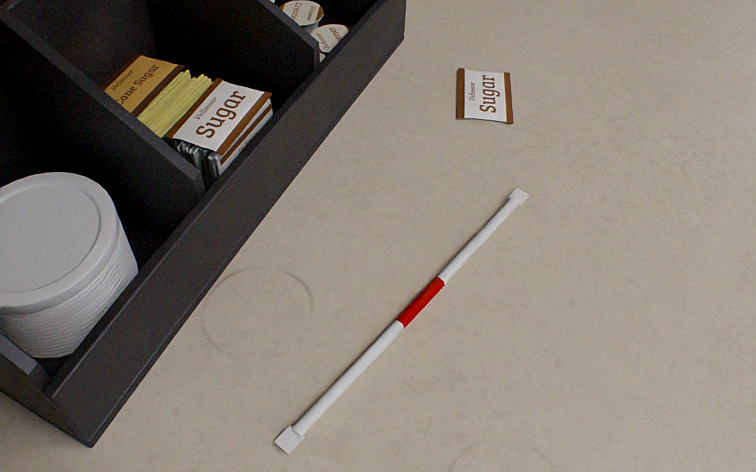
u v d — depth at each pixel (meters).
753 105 0.525
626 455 0.339
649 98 0.524
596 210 0.446
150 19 0.477
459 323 0.390
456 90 0.522
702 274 0.414
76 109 0.357
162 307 0.355
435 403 0.358
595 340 0.383
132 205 0.406
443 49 0.556
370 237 0.429
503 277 0.411
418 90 0.521
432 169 0.467
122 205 0.412
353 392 0.362
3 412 0.347
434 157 0.475
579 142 0.488
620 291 0.405
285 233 0.430
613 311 0.396
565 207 0.448
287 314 0.392
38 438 0.339
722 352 0.378
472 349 0.379
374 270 0.413
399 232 0.432
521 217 0.441
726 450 0.340
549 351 0.379
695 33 0.589
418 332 0.386
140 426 0.346
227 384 0.363
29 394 0.311
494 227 0.428
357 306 0.396
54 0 0.386
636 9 0.609
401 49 0.555
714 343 0.382
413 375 0.369
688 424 0.350
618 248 0.426
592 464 0.336
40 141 0.403
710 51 0.571
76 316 0.344
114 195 0.407
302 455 0.339
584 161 0.476
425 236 0.430
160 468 0.332
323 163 0.469
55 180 0.374
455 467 0.336
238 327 0.386
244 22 0.439
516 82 0.531
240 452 0.339
